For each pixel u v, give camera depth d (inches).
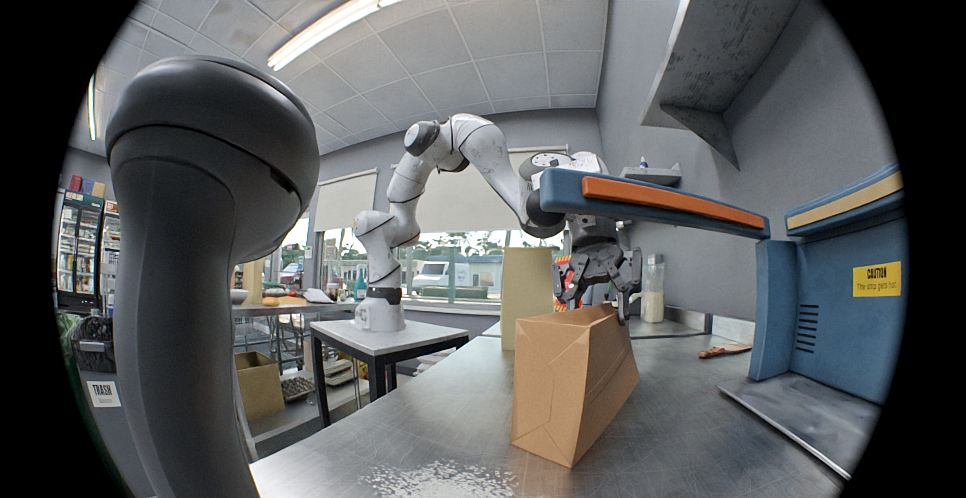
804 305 6.66
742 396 7.34
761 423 5.01
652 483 4.86
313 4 37.52
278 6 32.75
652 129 40.49
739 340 16.68
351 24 49.47
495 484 6.12
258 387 37.43
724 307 21.80
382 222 30.69
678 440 6.65
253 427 31.60
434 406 11.74
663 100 19.66
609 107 69.57
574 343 7.33
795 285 7.56
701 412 8.04
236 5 23.60
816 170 6.63
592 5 43.21
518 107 98.12
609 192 7.43
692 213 7.98
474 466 7.09
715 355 15.18
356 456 6.79
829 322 4.27
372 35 55.94
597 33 53.29
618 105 59.67
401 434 8.81
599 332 8.09
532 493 5.60
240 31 33.92
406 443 8.20
